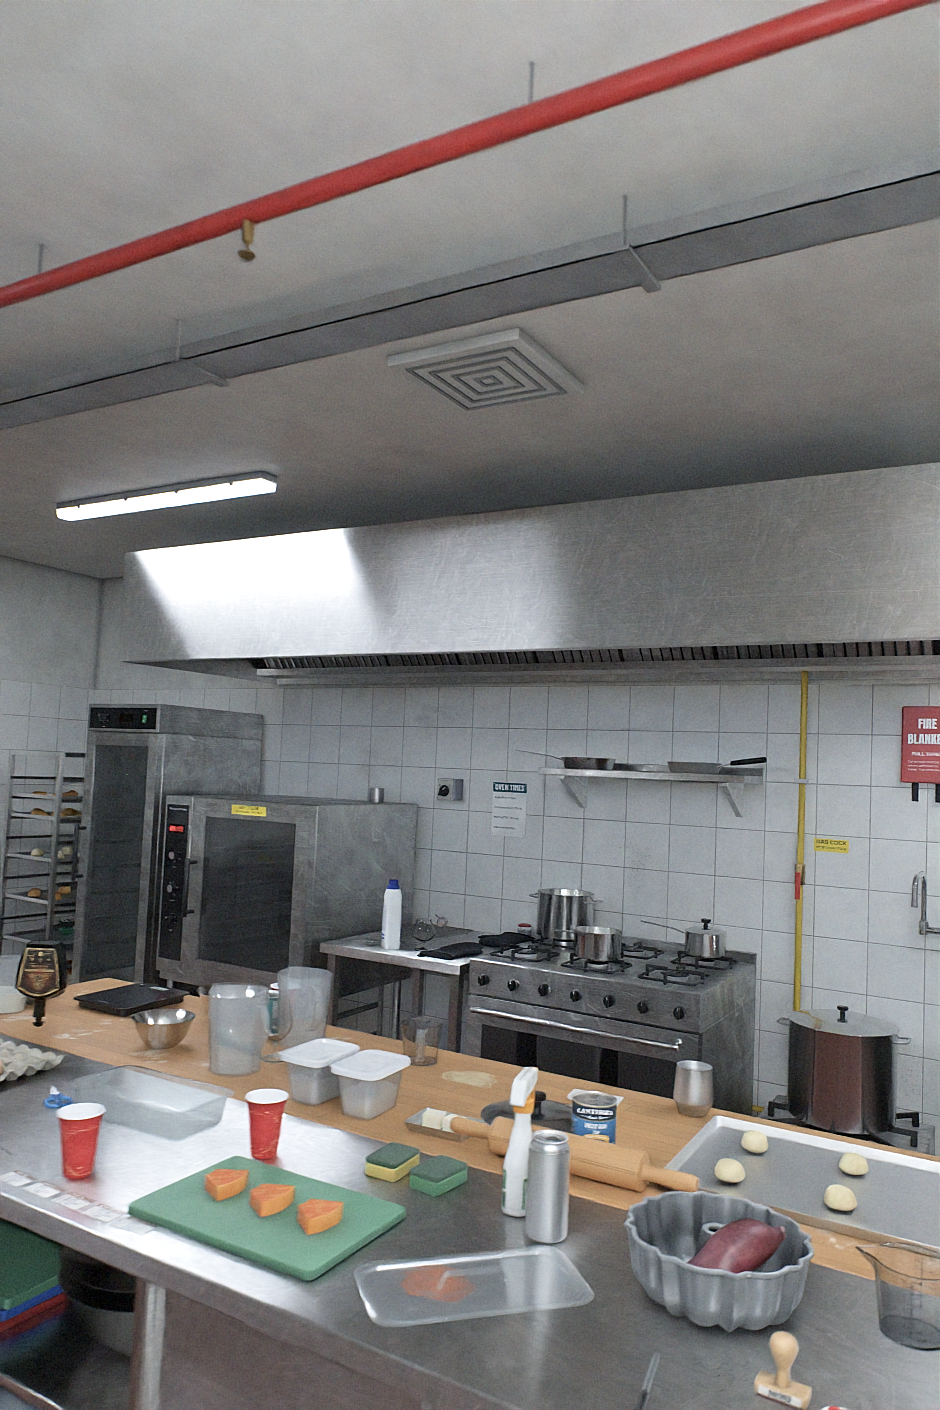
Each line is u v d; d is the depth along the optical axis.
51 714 5.908
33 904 5.814
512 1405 1.153
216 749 5.071
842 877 3.848
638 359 2.612
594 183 1.846
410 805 4.748
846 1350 1.295
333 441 3.381
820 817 3.905
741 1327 1.339
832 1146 2.006
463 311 2.169
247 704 5.510
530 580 3.421
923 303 2.245
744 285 2.200
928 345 2.455
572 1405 1.157
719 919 4.081
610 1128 1.884
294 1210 1.596
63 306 2.450
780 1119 3.360
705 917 4.111
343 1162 1.837
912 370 2.605
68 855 5.548
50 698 5.901
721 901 4.082
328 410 3.088
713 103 1.614
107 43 1.539
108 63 1.583
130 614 4.458
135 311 2.460
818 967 3.869
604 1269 1.480
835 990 3.831
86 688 6.122
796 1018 3.443
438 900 4.782
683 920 4.158
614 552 3.267
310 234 2.067
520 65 1.547
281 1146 1.901
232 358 2.476
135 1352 1.492
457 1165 1.766
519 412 3.033
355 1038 2.678
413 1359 1.234
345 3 1.437
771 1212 1.486
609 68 1.545
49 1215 1.583
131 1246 1.488
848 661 3.720
